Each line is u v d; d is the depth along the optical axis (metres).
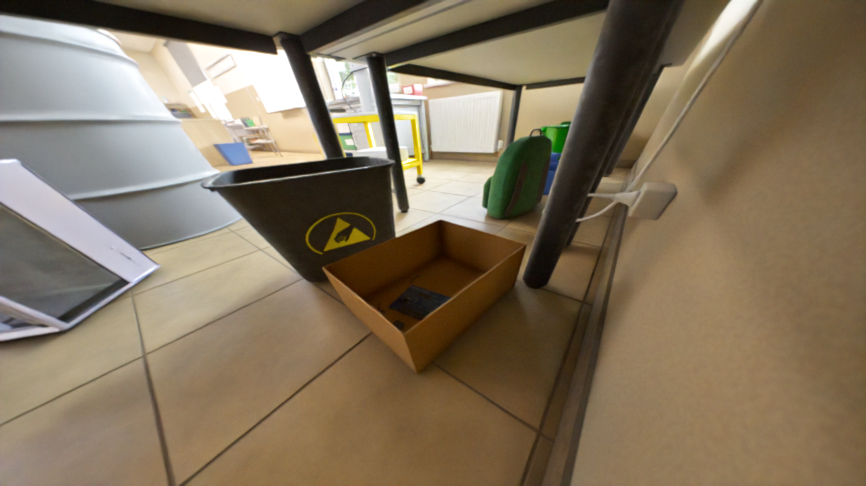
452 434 0.309
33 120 0.607
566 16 0.430
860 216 0.093
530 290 0.559
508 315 0.491
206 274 0.702
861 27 0.145
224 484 0.277
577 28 0.573
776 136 0.175
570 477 0.221
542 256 0.476
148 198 0.824
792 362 0.090
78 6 0.340
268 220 0.449
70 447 0.319
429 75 0.894
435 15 0.460
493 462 0.282
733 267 0.149
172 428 0.333
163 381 0.399
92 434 0.332
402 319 0.494
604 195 0.423
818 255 0.101
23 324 0.505
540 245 0.464
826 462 0.069
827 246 0.099
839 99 0.133
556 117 1.790
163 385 0.392
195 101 6.140
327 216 0.505
